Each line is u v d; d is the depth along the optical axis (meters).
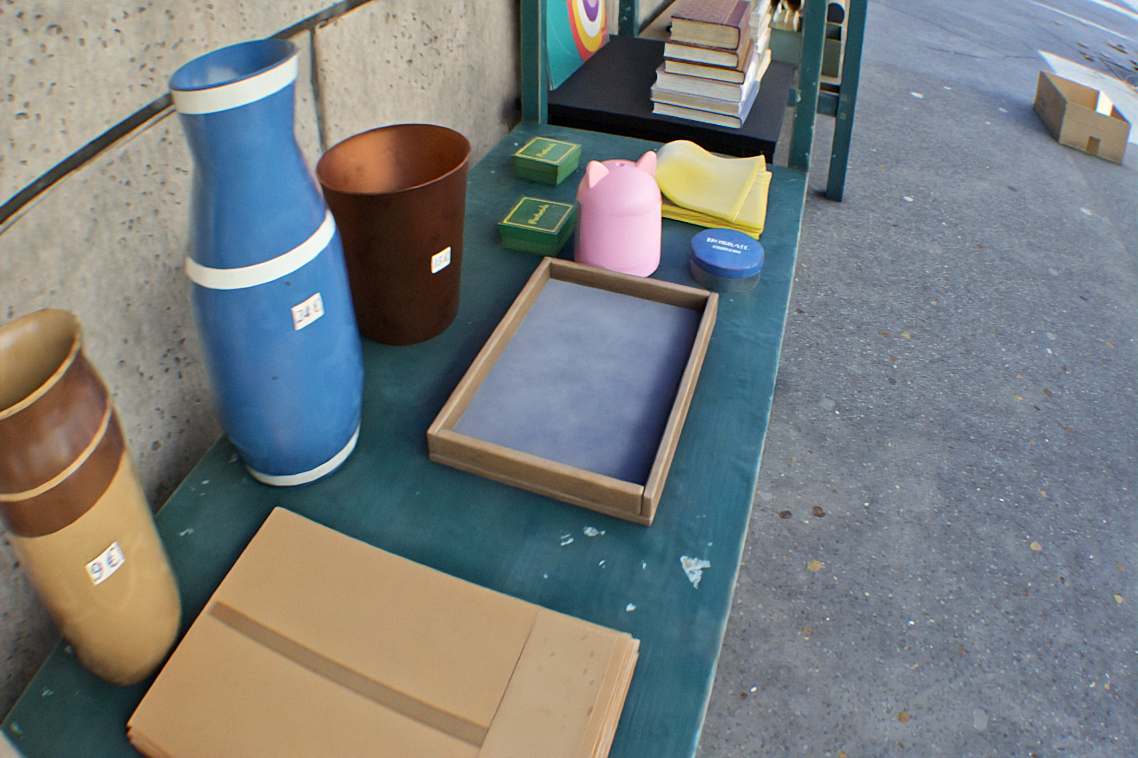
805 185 0.922
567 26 1.238
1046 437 1.058
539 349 0.638
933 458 1.027
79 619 0.339
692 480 0.540
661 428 0.568
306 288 0.453
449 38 0.993
